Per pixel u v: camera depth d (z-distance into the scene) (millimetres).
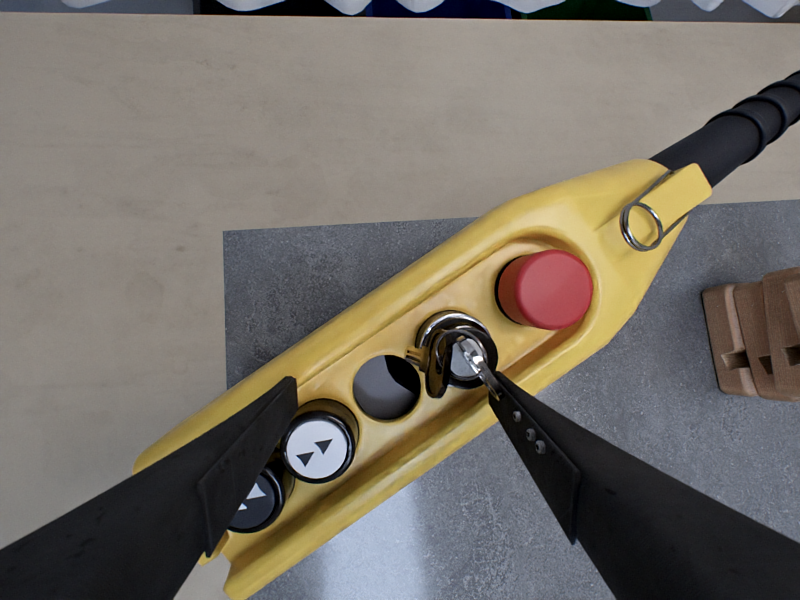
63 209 244
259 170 264
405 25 297
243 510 130
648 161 152
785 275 229
